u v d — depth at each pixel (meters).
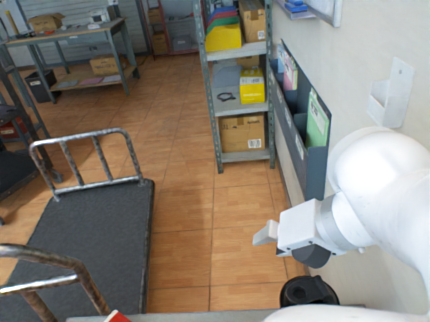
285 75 1.513
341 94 0.811
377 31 0.580
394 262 0.597
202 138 2.887
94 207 1.787
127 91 4.063
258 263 1.669
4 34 5.646
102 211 1.748
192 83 4.167
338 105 0.843
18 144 3.299
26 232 2.122
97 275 1.383
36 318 1.245
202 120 3.200
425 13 0.434
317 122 1.035
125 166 2.659
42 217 1.773
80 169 2.714
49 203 1.876
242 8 2.006
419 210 0.175
